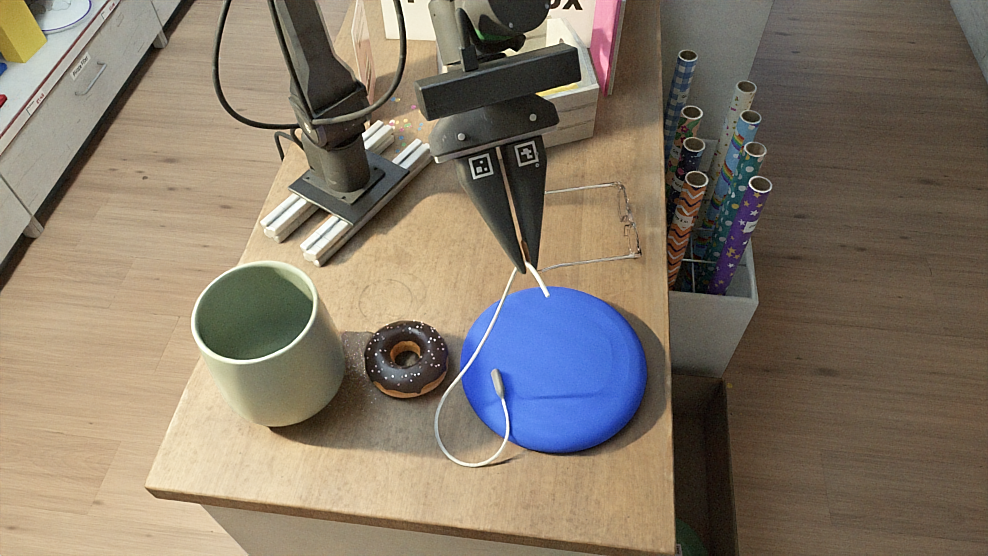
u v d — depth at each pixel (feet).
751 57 5.392
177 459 2.694
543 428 2.650
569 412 2.681
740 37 5.271
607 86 3.882
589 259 3.256
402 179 3.426
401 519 2.553
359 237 3.350
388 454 2.698
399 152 3.696
